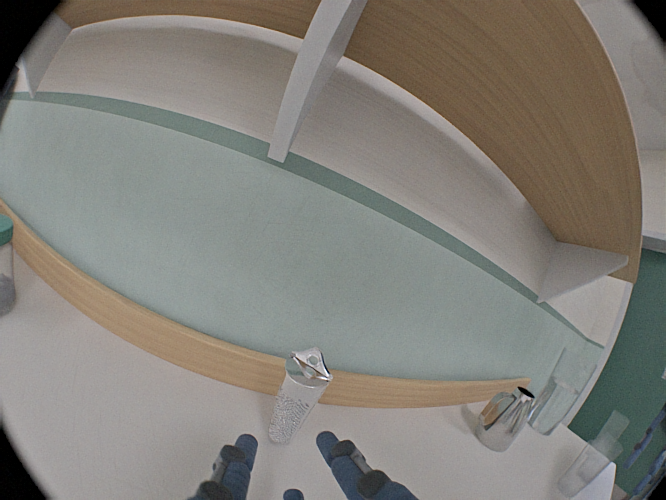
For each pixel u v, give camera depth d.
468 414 0.346
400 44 0.157
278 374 0.248
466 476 0.180
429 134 0.280
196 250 0.231
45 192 0.116
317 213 0.263
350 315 0.302
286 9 0.134
